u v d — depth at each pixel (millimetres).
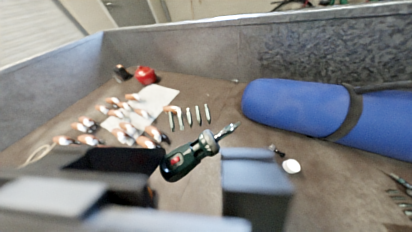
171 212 342
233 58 598
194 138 494
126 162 86
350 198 298
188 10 2379
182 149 126
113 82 997
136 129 551
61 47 752
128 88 881
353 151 364
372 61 381
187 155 120
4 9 1124
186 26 573
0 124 633
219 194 351
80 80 874
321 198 307
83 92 907
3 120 638
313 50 427
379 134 270
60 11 1418
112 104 735
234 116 534
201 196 355
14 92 646
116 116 597
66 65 792
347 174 330
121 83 958
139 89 843
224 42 554
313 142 402
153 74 810
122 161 83
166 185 392
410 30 305
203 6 2202
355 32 349
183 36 629
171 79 859
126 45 934
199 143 124
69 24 1507
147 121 605
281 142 420
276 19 403
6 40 1170
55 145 611
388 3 287
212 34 549
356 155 356
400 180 289
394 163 328
